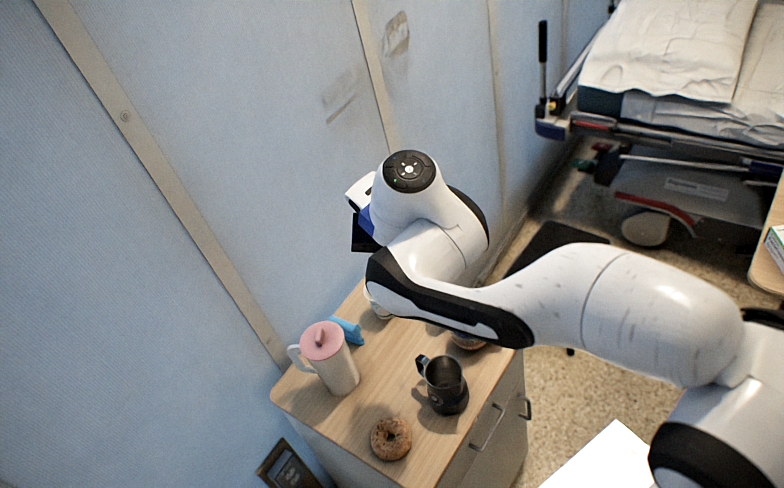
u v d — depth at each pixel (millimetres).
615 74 1803
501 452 1482
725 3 1787
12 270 789
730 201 1913
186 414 1157
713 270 2142
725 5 1780
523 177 2361
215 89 973
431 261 694
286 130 1144
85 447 979
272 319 1289
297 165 1203
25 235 789
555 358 2039
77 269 867
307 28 1105
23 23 708
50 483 943
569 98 2058
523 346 579
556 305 541
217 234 1076
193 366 1131
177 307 1051
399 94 1432
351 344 1345
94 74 796
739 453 434
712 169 1927
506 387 1319
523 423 1585
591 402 1900
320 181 1282
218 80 973
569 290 533
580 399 1916
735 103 1654
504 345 595
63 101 775
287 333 1352
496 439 1397
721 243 2029
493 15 1708
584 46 2495
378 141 1419
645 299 481
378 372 1276
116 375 986
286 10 1049
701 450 446
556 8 2099
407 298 668
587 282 522
